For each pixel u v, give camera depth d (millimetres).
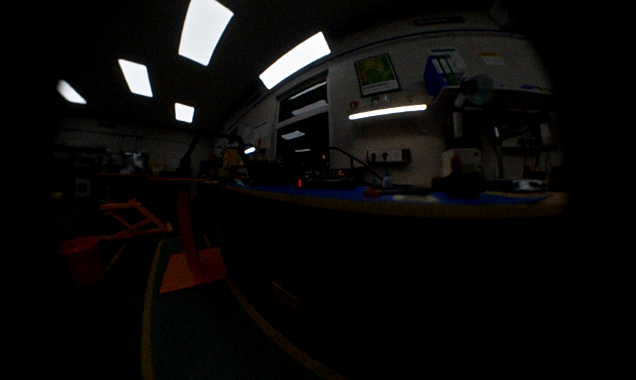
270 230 1173
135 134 1711
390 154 769
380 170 845
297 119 1459
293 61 1186
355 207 223
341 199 245
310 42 931
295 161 516
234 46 1054
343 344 268
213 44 900
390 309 400
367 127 899
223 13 535
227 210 1484
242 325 332
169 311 221
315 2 588
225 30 765
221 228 1219
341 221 1025
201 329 228
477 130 348
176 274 477
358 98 931
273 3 573
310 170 1080
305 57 1111
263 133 1778
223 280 614
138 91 899
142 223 660
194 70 1215
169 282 385
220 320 319
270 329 345
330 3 588
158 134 2444
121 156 1303
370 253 815
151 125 2161
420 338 176
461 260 305
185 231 620
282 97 1667
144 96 1114
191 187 3685
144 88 942
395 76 701
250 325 343
